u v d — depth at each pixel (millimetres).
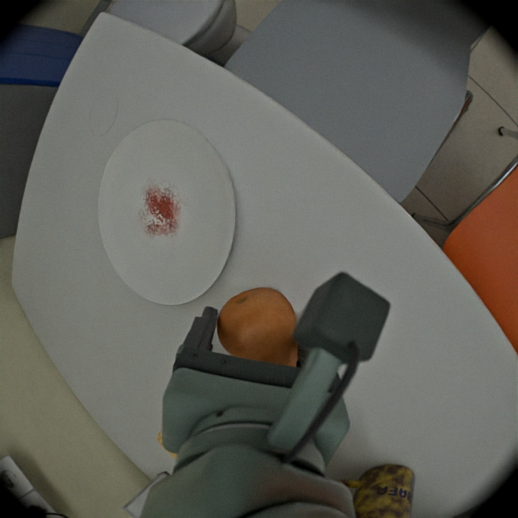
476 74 626
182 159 295
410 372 247
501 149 660
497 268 400
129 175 331
